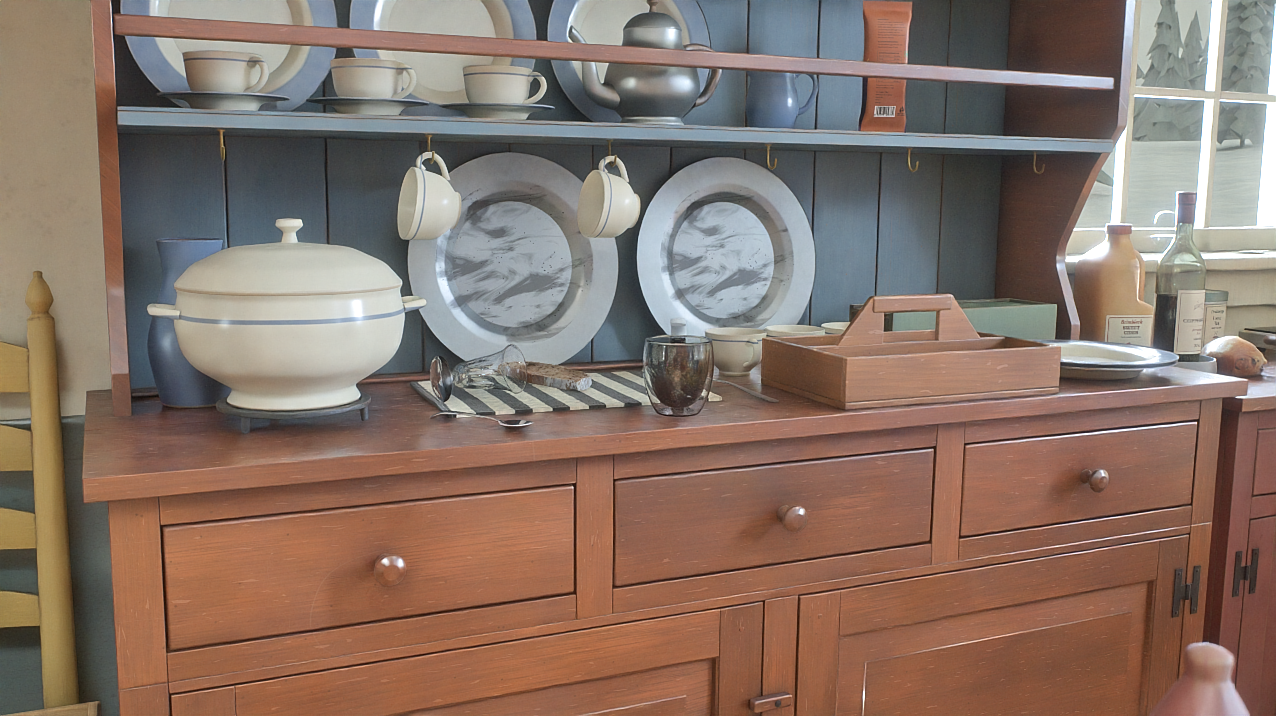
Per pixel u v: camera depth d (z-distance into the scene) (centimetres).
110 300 137.5
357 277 125.6
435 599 126.2
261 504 117.2
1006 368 153.5
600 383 159.7
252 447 121.0
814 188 192.8
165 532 113.8
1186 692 29.1
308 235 160.3
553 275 174.1
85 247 150.5
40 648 154.7
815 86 168.1
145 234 151.8
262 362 121.8
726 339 166.5
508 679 131.1
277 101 152.1
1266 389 186.8
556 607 132.4
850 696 152.2
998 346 165.2
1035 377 155.6
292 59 153.7
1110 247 206.5
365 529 122.0
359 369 127.8
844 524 147.4
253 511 117.0
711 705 143.9
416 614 125.6
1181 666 177.2
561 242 174.5
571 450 127.7
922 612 154.6
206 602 116.3
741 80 184.5
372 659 124.2
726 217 185.9
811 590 146.8
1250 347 198.8
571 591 132.9
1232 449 182.8
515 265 171.6
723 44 182.3
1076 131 192.1
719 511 139.5
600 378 163.8
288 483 115.6
